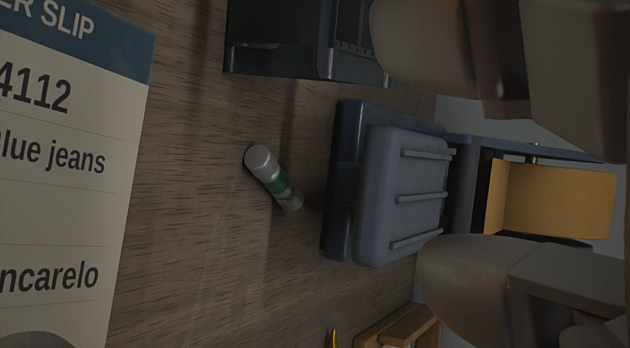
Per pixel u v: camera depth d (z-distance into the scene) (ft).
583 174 1.574
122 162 0.802
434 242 0.517
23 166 0.666
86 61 0.727
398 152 1.010
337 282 1.558
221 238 1.048
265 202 1.171
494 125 2.220
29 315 0.697
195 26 0.914
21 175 0.665
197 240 0.985
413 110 1.976
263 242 1.183
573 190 1.572
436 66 0.405
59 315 0.737
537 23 0.308
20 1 0.638
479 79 0.389
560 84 0.301
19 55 0.645
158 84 0.855
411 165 1.084
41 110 0.678
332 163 1.438
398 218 1.052
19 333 0.328
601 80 0.268
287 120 1.211
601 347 0.366
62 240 0.727
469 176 1.333
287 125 1.213
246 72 0.991
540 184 1.571
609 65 0.263
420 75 0.422
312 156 1.335
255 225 1.147
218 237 1.039
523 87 0.393
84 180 0.746
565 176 1.567
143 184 0.852
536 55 0.317
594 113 0.277
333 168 1.447
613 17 0.256
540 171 1.570
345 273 1.601
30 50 0.656
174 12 0.867
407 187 1.078
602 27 0.259
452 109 2.273
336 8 0.750
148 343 0.904
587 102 0.281
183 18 0.887
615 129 0.272
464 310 0.471
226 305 1.088
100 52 0.745
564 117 0.305
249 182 1.109
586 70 0.274
